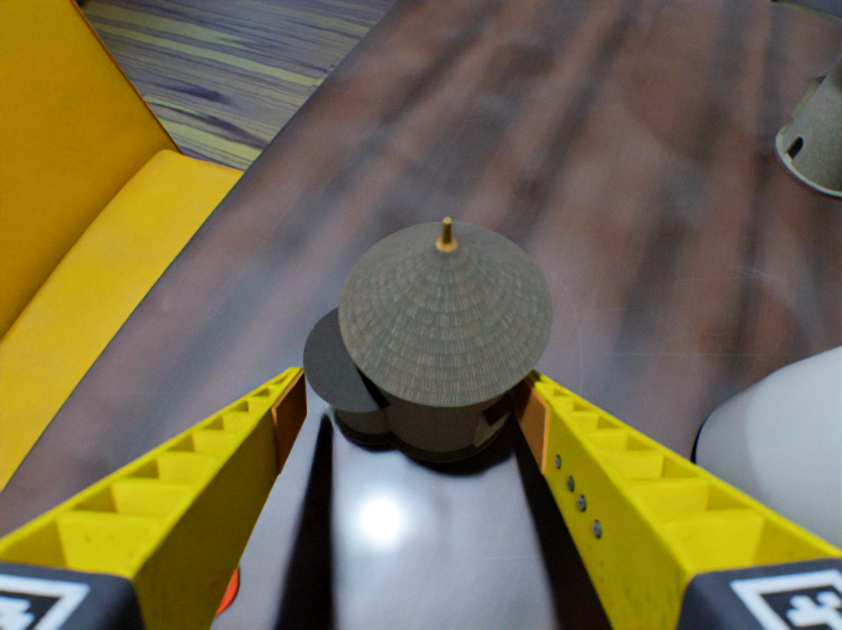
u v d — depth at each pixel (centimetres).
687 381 19.9
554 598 16.3
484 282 11.8
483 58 30.1
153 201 62.0
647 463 9.6
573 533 10.6
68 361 51.5
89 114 56.8
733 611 5.3
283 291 22.3
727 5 33.5
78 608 5.2
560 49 30.6
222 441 10.7
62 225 57.7
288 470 18.5
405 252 12.4
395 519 17.6
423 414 14.5
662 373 20.1
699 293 21.9
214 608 8.5
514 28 31.7
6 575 5.6
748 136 26.8
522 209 24.3
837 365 12.4
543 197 24.6
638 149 26.2
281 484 18.3
